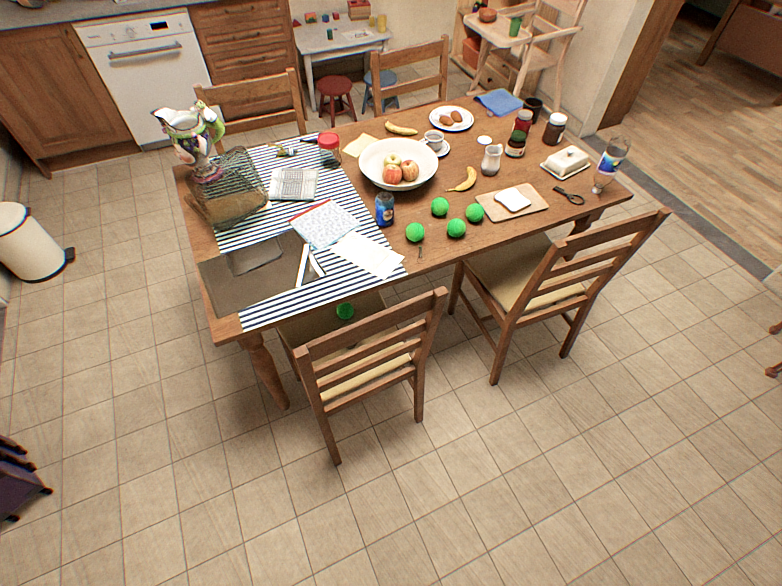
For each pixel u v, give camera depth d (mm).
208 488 1671
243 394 1910
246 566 1517
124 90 2596
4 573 1499
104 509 1623
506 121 1914
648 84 3673
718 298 2273
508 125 1894
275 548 1551
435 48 2038
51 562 1520
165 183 2795
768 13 3403
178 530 1583
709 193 2799
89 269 2342
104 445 1768
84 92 2529
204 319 2151
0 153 2674
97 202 2674
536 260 1807
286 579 1495
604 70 2789
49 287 2264
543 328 2143
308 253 1378
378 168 1648
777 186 2849
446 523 1607
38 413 1847
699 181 2873
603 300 2255
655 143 3138
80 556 1531
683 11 4657
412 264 1389
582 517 1625
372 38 3073
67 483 1678
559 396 1922
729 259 2444
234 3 2516
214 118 1473
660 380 1977
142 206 2657
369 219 1515
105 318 2148
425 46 2005
